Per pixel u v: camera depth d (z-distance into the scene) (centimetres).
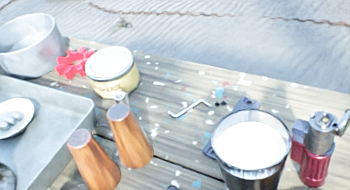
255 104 51.3
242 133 38.6
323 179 39.9
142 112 55.5
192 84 58.0
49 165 46.4
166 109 55.0
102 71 56.6
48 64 66.8
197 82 58.1
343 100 49.7
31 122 58.1
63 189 47.8
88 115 51.4
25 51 62.7
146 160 47.7
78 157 41.2
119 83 56.5
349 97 49.9
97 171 43.2
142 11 414.0
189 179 45.2
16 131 54.5
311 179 40.0
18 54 62.7
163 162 47.9
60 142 53.6
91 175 43.3
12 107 60.3
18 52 62.4
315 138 35.1
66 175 49.4
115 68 56.5
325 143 35.1
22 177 50.1
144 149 46.7
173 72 61.1
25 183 49.2
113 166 45.6
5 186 47.5
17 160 52.6
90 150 41.1
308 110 49.6
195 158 47.4
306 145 37.3
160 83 59.6
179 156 48.1
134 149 45.5
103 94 58.2
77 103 55.5
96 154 42.1
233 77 57.3
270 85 54.5
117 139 44.6
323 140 34.8
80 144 40.3
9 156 53.5
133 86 58.9
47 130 56.0
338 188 40.6
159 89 58.6
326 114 34.9
